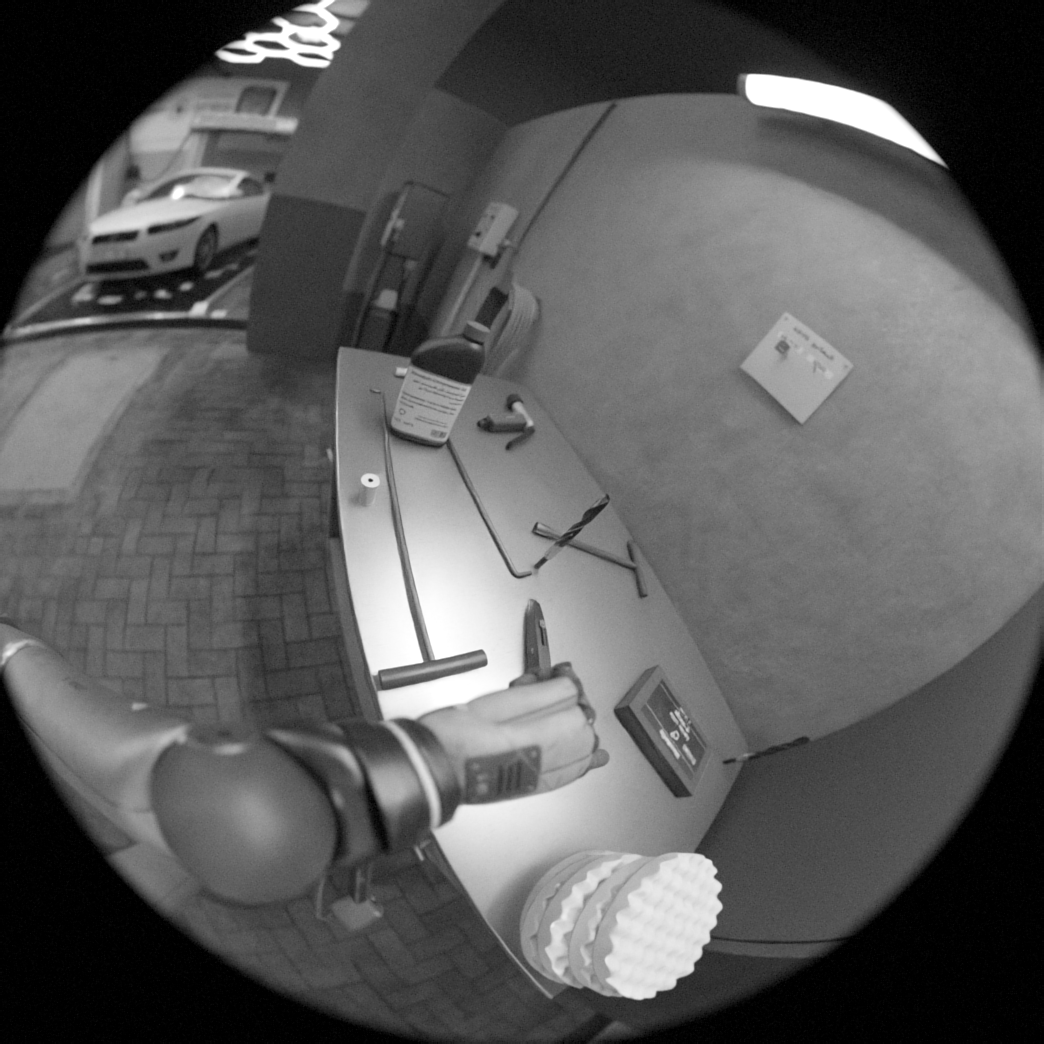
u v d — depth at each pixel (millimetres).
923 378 188
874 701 237
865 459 302
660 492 643
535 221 928
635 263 630
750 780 335
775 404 430
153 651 493
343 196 1110
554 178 784
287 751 68
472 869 159
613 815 248
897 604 243
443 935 334
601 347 749
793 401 399
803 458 397
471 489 508
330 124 654
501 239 1080
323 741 77
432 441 525
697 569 572
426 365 417
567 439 862
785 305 375
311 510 1230
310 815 52
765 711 412
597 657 415
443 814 83
